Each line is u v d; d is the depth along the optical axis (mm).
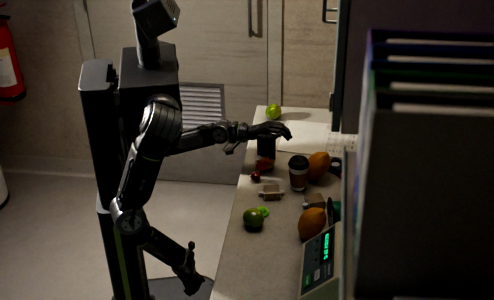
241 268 1742
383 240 853
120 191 1764
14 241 3190
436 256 858
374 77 830
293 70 3095
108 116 1805
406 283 893
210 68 3139
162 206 3397
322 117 2391
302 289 1581
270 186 1997
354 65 1226
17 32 3182
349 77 1241
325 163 2001
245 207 1960
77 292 2896
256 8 2929
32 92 3376
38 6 3085
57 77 3301
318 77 3098
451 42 918
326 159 2002
